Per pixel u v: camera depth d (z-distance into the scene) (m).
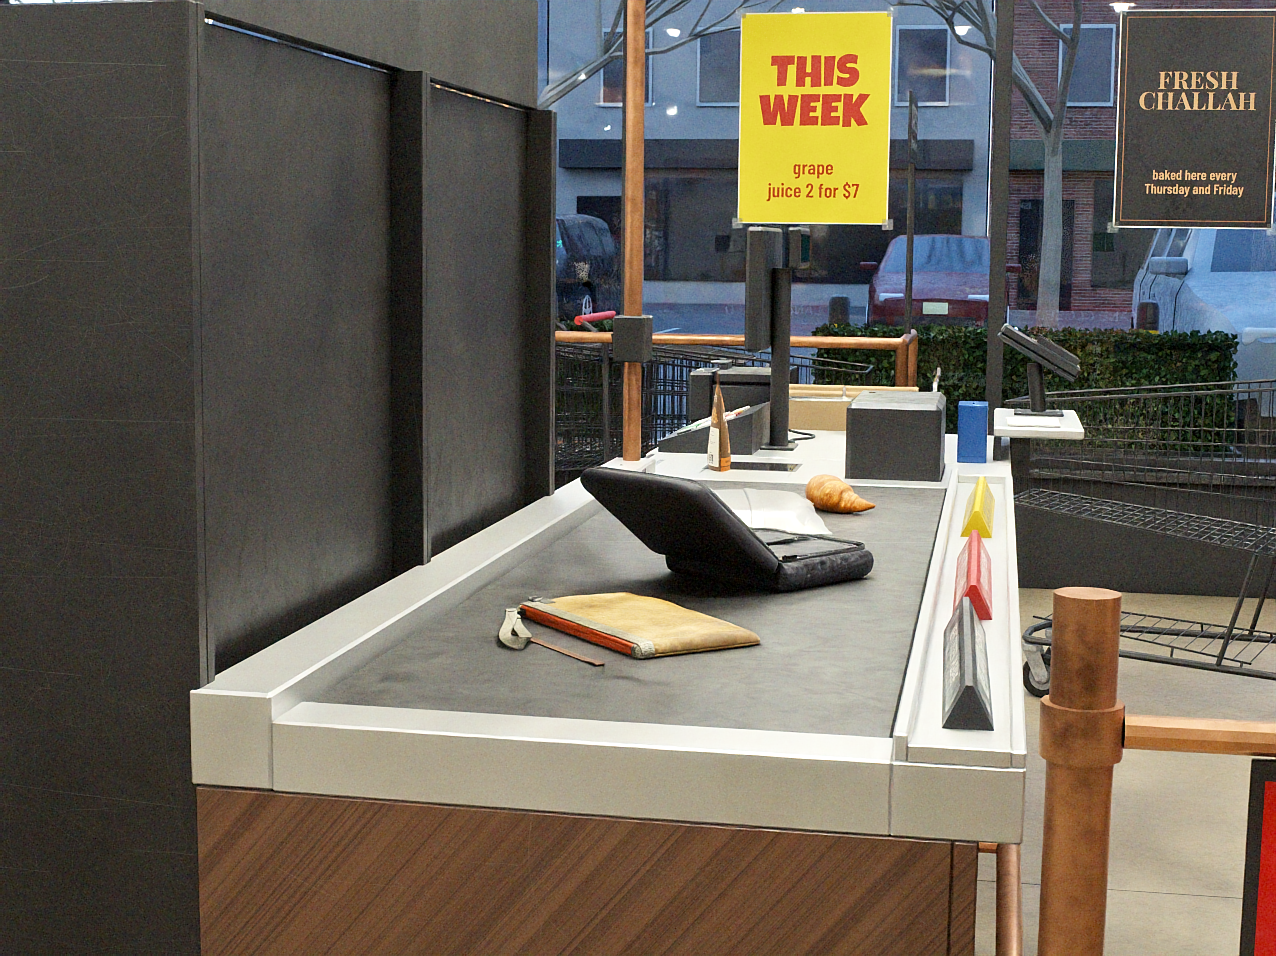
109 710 1.570
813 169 6.917
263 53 1.732
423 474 2.145
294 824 1.547
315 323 1.892
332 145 1.921
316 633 1.778
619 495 2.131
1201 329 10.324
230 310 1.680
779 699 1.641
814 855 1.461
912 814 1.442
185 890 1.577
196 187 1.511
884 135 6.850
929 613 1.909
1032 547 6.838
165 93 1.494
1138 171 6.687
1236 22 6.558
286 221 1.804
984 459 3.459
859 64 6.837
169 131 1.497
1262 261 10.987
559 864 1.504
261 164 1.738
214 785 1.559
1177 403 7.036
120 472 1.541
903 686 1.703
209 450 1.555
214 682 1.575
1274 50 6.544
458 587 2.074
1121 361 7.079
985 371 7.170
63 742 1.583
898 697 1.654
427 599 1.964
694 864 1.482
